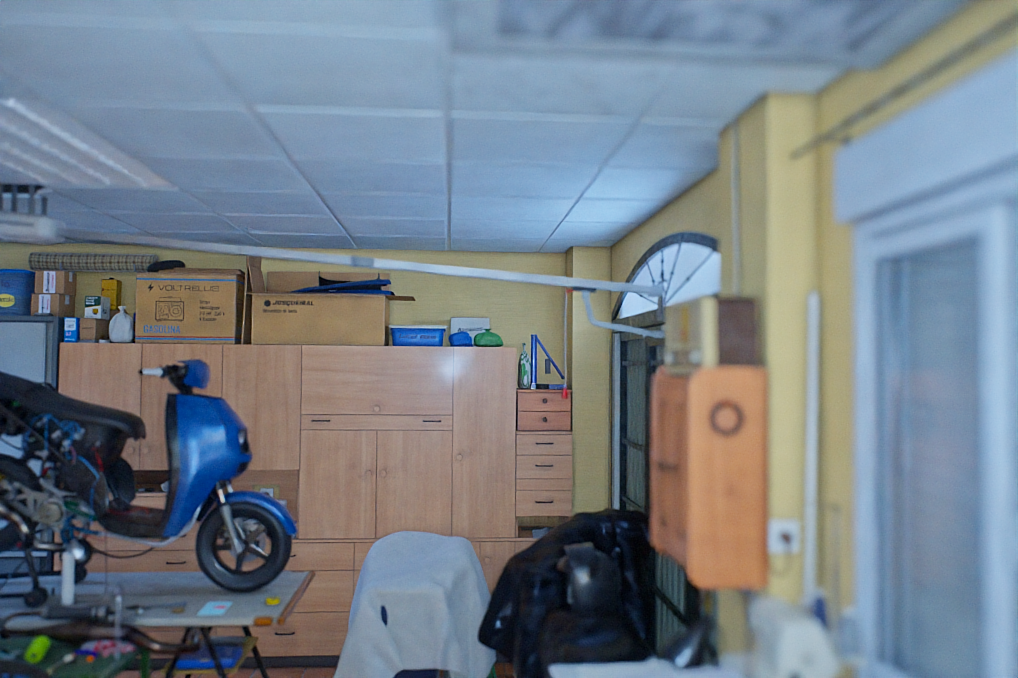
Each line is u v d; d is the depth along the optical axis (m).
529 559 3.814
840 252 2.142
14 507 3.721
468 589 4.326
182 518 3.713
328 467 4.969
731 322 2.284
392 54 2.025
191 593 3.869
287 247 5.384
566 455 5.082
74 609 3.390
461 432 5.037
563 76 2.168
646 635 3.843
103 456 3.796
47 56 2.059
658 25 1.725
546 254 5.536
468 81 2.213
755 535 2.232
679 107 2.417
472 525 5.024
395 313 5.447
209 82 2.239
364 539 4.972
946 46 1.690
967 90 1.549
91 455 3.769
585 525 4.031
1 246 5.270
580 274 5.225
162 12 1.795
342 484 4.972
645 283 4.388
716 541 2.223
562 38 1.797
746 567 2.227
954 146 1.587
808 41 1.802
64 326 4.907
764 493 2.238
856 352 2.027
